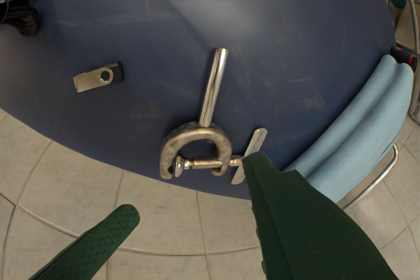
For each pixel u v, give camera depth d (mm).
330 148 187
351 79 145
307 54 123
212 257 265
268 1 85
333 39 107
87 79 94
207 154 194
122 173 294
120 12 72
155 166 196
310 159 208
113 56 96
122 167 188
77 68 91
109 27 78
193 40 104
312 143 226
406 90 71
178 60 113
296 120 183
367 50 109
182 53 110
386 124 109
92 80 96
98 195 220
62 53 74
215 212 376
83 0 50
